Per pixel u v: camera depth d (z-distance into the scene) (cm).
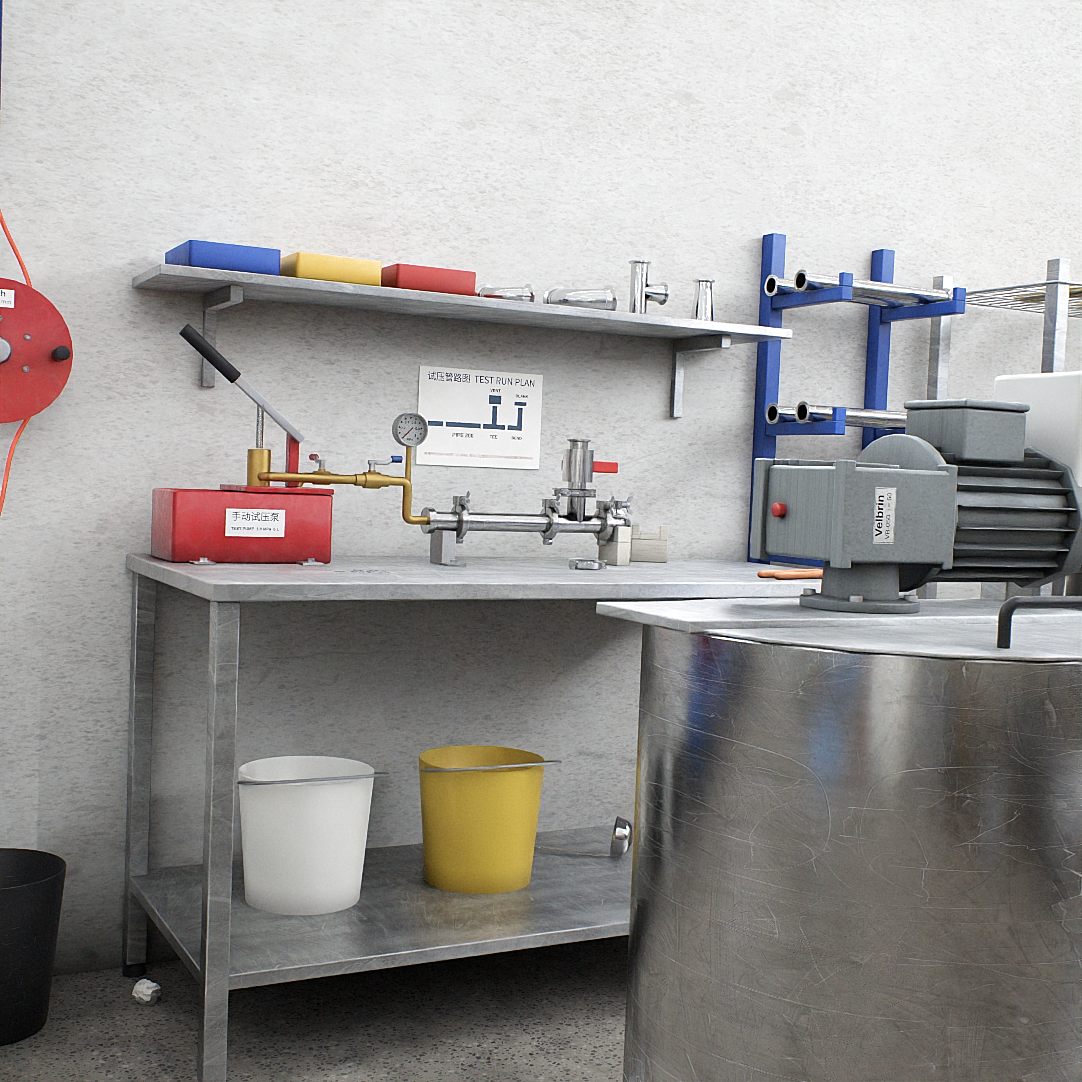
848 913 104.4
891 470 123.9
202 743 278.7
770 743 107.2
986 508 133.7
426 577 238.5
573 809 319.8
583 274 312.3
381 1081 228.0
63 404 262.3
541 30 303.6
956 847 102.5
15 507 259.5
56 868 251.1
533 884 272.9
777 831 106.9
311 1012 255.5
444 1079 229.7
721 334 306.9
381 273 275.1
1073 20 377.5
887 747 103.0
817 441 345.9
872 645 105.4
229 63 272.7
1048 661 102.7
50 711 264.7
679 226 323.2
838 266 345.5
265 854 248.4
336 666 290.9
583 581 243.7
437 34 292.5
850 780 104.0
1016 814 102.6
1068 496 139.9
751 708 108.2
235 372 256.7
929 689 102.2
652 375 322.4
